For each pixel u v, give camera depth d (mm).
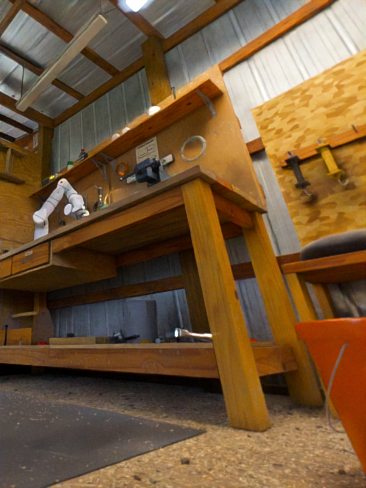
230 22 2362
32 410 1202
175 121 2250
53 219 3176
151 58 2712
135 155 2506
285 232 1673
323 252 1161
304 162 1643
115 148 2551
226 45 2332
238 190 1410
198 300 1766
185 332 1257
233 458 684
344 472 597
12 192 3349
